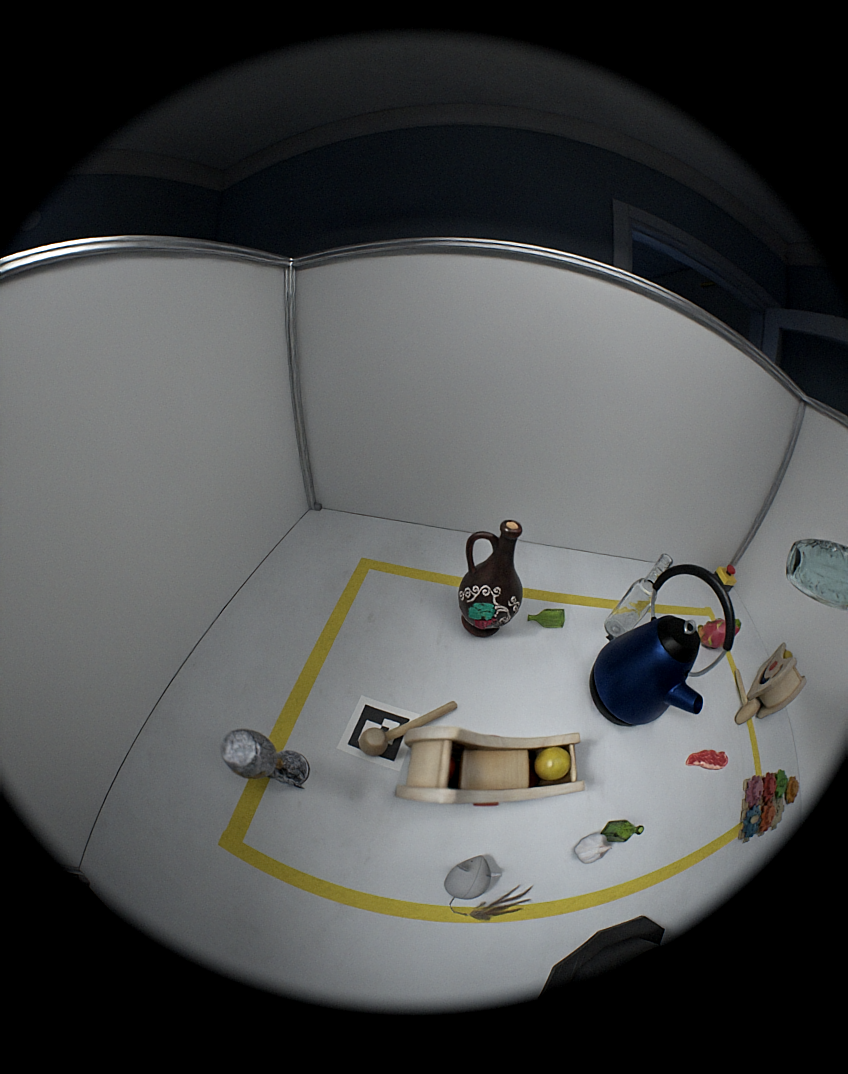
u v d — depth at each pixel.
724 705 0.254
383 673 0.432
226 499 0.490
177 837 0.116
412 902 0.118
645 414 0.460
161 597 0.344
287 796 0.240
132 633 0.275
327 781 0.272
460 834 0.211
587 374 0.461
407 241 0.374
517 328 0.451
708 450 0.433
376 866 0.167
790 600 0.253
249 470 0.544
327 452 0.723
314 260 0.426
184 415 0.346
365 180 0.539
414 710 0.379
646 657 0.280
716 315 0.731
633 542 0.642
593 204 0.419
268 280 0.408
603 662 0.358
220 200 0.549
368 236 0.713
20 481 0.090
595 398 0.484
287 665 0.426
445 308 0.462
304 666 0.429
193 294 0.265
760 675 0.240
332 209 0.638
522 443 0.589
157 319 0.227
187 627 0.402
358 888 0.133
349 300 0.484
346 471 0.744
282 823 0.202
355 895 0.122
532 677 0.419
